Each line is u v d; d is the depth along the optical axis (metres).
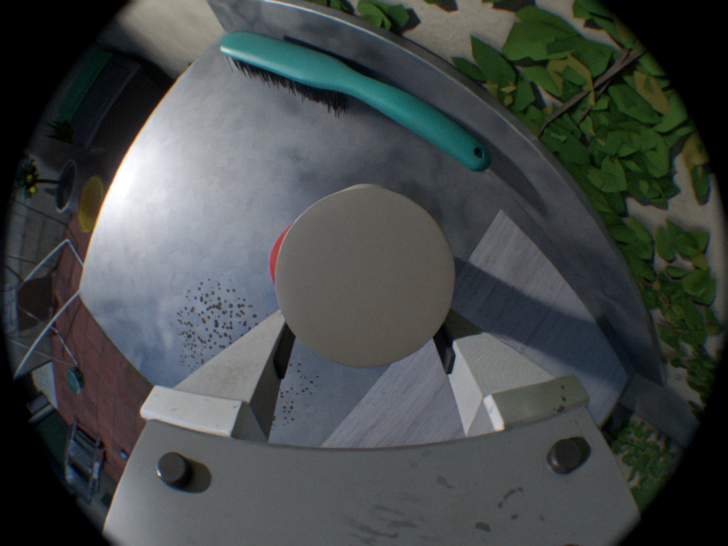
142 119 0.657
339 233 0.073
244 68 0.220
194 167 0.232
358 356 0.077
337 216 0.072
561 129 0.131
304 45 0.197
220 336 0.256
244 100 0.226
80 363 1.044
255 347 0.077
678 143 0.050
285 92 0.228
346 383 0.269
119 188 0.225
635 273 0.176
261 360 0.071
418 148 0.244
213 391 0.057
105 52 0.371
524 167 0.192
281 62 0.172
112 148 0.600
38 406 0.835
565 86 0.097
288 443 0.276
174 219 0.238
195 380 0.060
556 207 0.203
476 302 0.265
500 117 0.158
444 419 0.280
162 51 0.374
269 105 0.229
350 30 0.149
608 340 0.289
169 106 0.218
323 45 0.186
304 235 0.072
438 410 0.278
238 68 0.211
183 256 0.243
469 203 0.253
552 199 0.199
